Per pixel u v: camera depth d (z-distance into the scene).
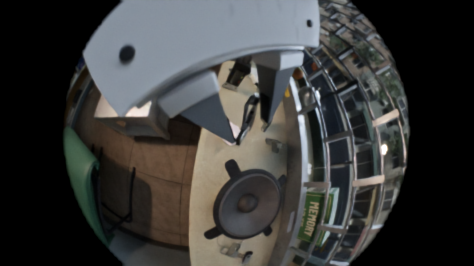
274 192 0.158
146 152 0.529
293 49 0.052
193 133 0.718
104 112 0.161
